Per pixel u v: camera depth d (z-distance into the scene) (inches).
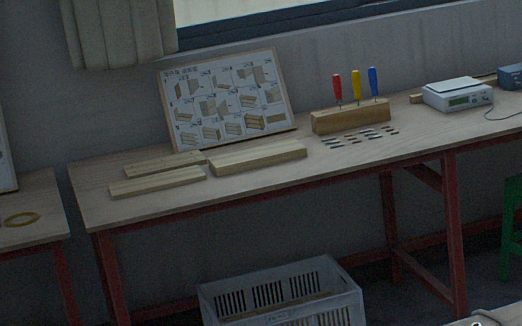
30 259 136.83
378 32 149.64
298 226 152.34
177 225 144.56
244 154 126.40
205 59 140.17
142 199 117.68
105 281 138.49
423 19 152.03
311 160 125.31
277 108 138.59
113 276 114.23
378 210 157.12
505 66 148.76
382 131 133.84
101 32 126.42
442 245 163.38
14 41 128.77
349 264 153.40
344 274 138.23
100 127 136.48
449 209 130.11
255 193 117.55
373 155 124.71
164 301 146.62
